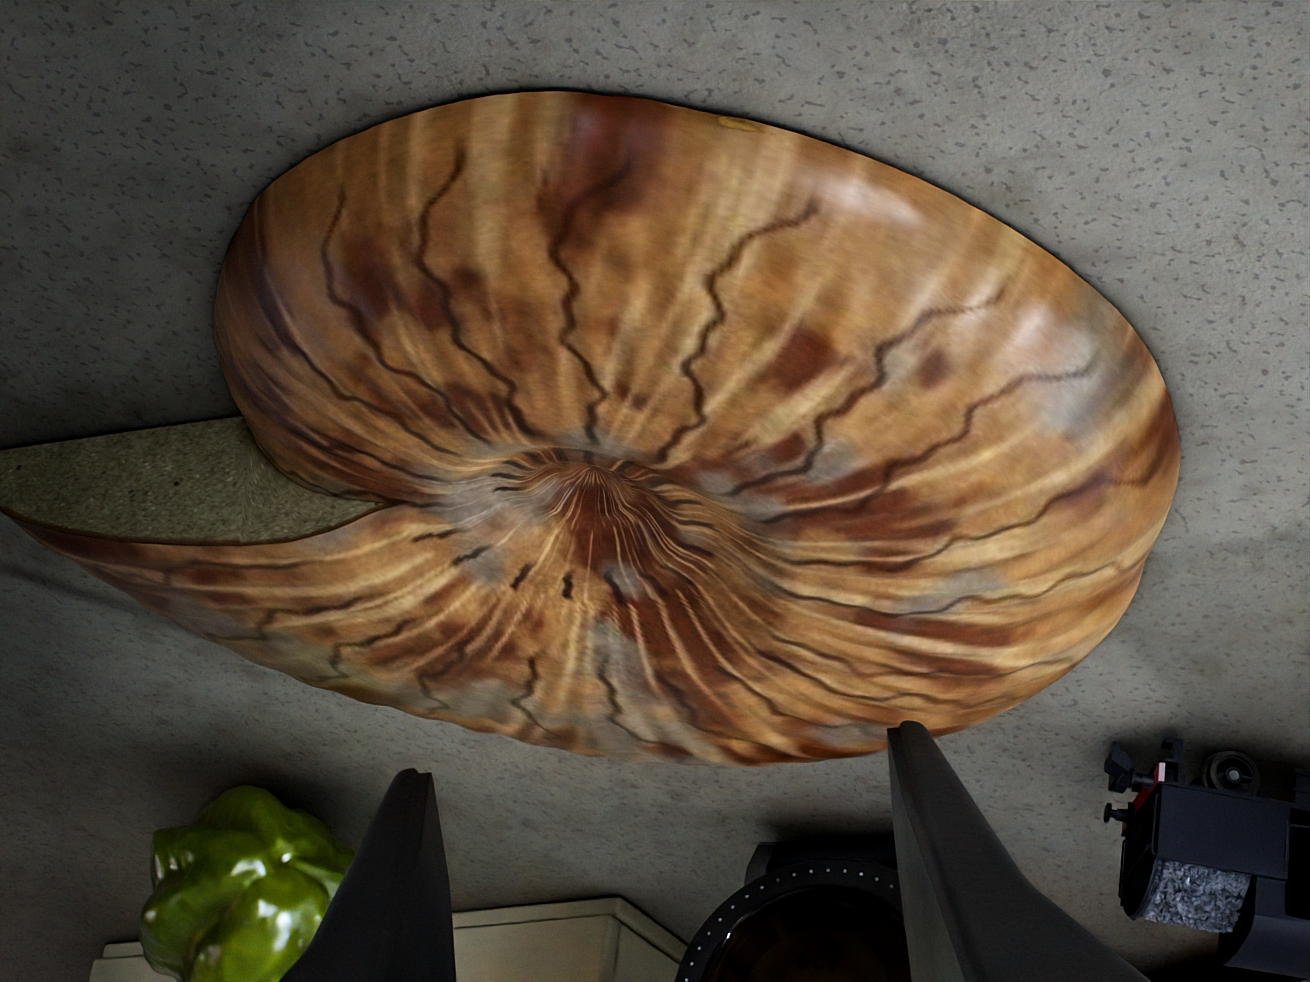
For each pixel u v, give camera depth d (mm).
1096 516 285
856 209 251
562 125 246
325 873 383
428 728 375
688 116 247
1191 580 319
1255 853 347
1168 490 294
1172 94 241
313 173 257
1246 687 342
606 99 247
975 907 185
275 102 251
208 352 292
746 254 250
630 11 237
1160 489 291
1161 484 291
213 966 376
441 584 301
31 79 250
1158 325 274
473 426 270
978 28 235
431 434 273
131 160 261
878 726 323
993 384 264
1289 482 298
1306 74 237
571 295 252
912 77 242
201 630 325
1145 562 316
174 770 397
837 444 266
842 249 252
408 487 284
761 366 257
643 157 246
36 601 351
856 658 303
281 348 269
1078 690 347
